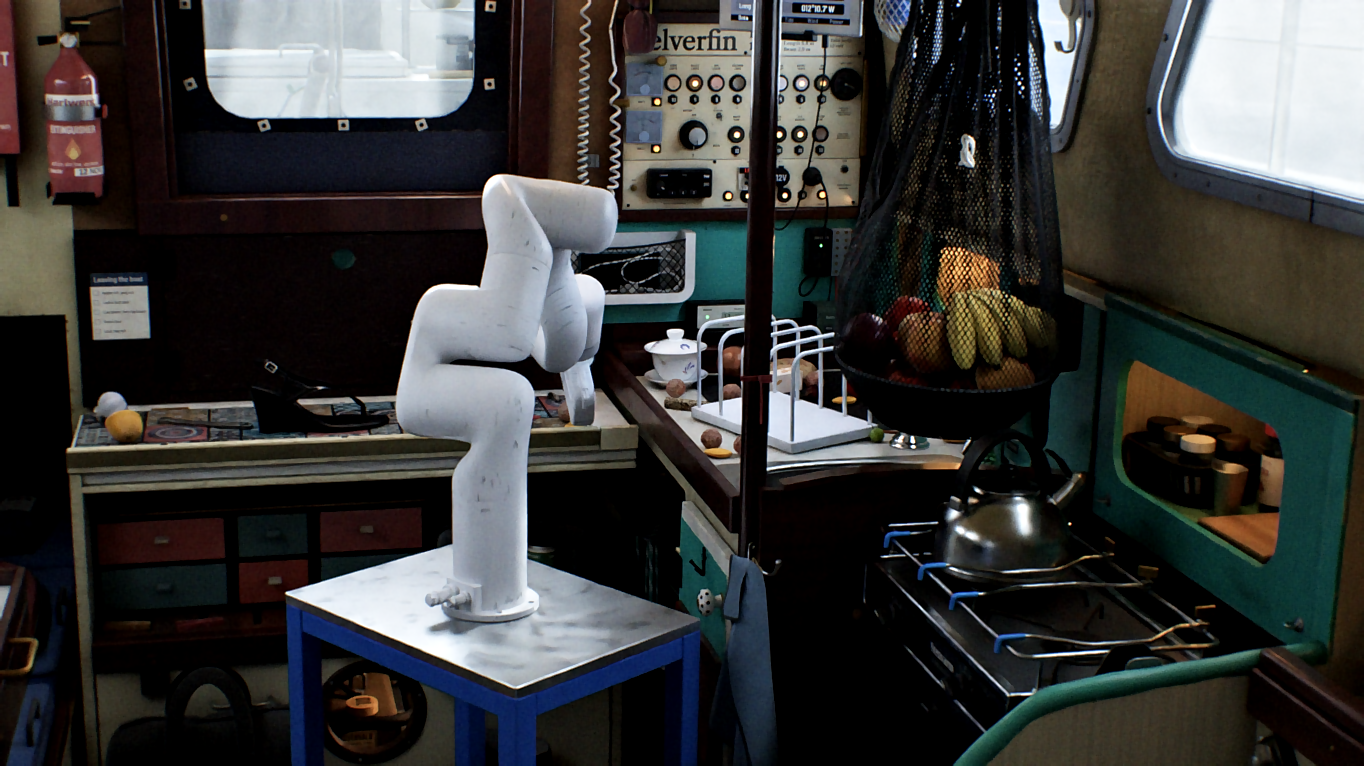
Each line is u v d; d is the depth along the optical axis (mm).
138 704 2927
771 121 2292
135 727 2818
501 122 3195
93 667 2882
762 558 2414
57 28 2965
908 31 2469
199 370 3130
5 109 2930
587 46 3162
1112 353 2429
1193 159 2221
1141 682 1916
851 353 2475
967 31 2192
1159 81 2253
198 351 3122
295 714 2486
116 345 3090
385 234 3145
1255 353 2096
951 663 2113
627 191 3221
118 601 2987
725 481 2515
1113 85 2385
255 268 3110
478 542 2353
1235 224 2151
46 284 3056
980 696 2032
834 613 2457
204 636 2913
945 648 2129
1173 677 1923
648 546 3136
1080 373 2524
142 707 2929
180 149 3086
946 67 2235
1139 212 2383
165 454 2833
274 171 3129
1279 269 2075
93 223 3050
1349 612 1954
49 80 2910
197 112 3078
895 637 2288
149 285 3079
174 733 2791
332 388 2973
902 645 2264
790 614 2443
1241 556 2137
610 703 3124
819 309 3304
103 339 3083
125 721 2928
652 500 3096
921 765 2542
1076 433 2543
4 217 3016
